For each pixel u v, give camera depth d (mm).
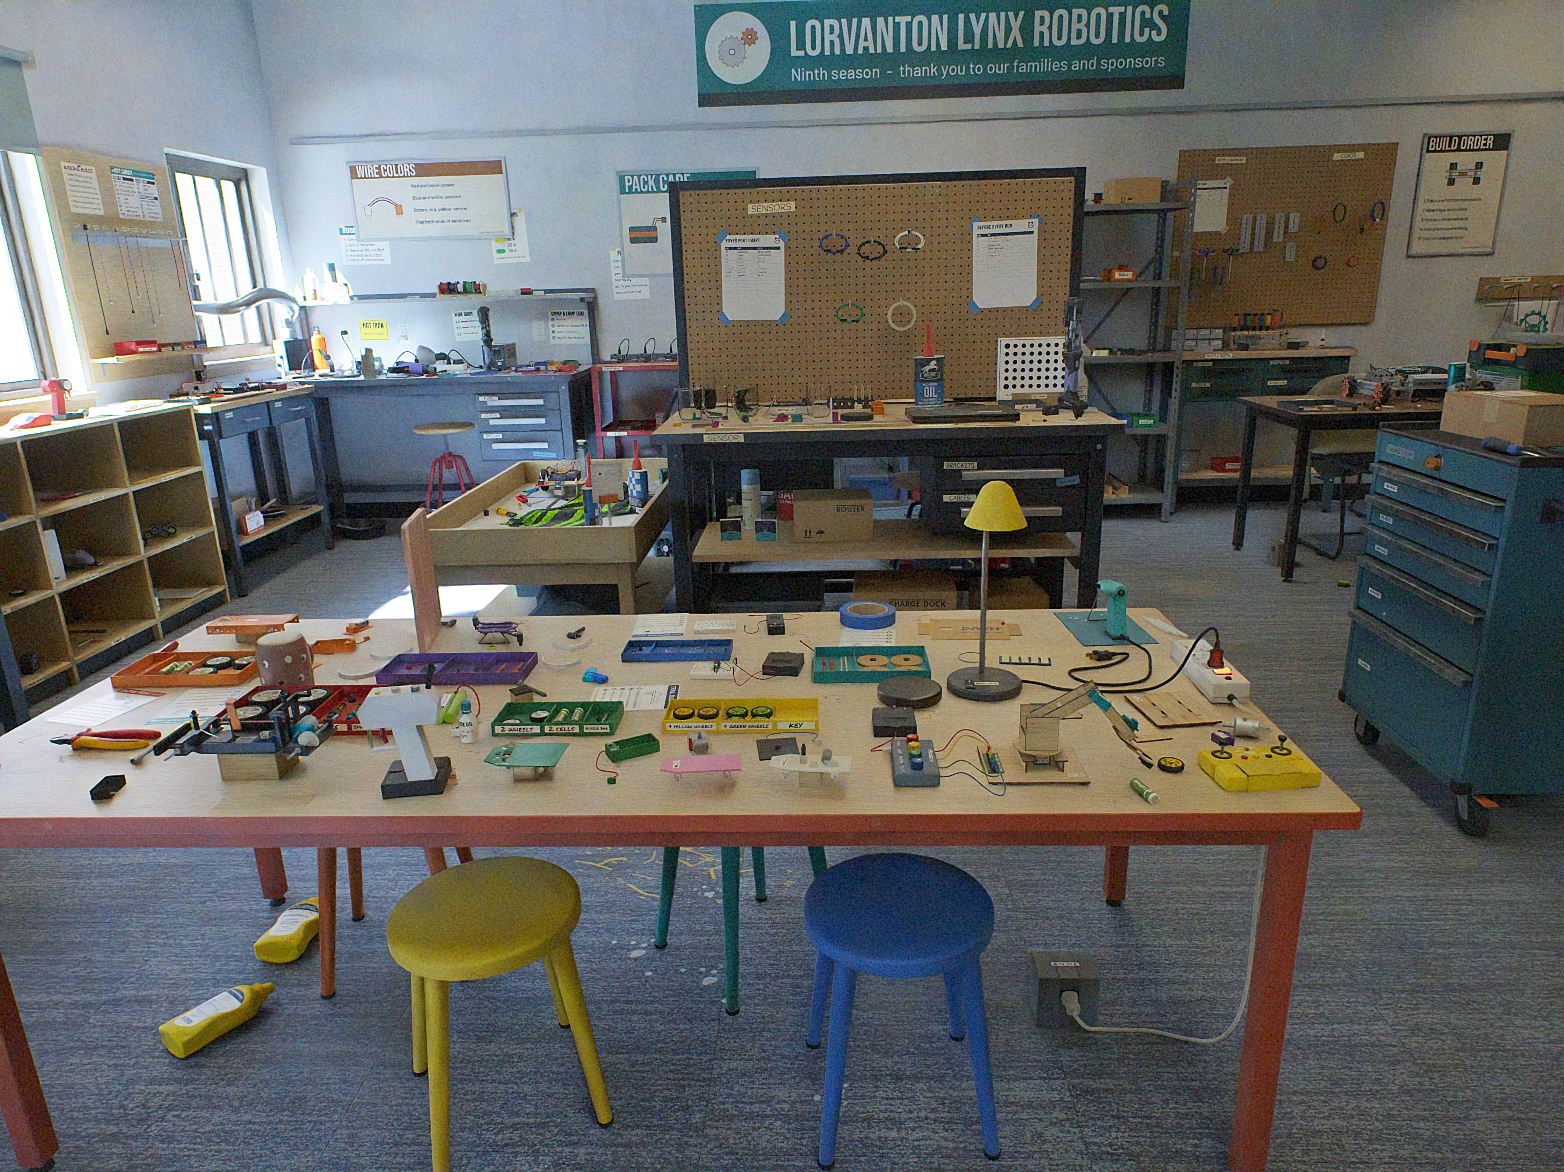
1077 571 4734
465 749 1530
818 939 1538
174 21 4840
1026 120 5500
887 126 5538
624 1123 1677
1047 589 3708
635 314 5889
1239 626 3937
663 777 1424
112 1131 1692
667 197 5688
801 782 1382
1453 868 2317
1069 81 5428
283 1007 1976
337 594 4717
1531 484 2183
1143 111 5446
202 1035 1847
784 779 1408
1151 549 5074
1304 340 5773
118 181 4418
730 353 3589
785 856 2446
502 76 5547
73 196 4152
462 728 1541
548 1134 1660
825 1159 1574
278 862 2289
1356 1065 1753
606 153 5640
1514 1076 1719
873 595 3348
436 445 6167
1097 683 1696
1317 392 4997
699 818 1319
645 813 1328
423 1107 1722
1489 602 2277
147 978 2072
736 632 2011
